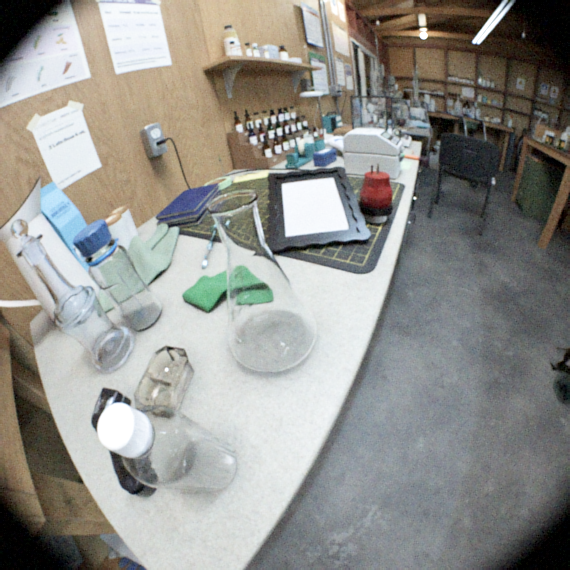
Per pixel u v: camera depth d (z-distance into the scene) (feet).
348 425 2.719
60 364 0.937
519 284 3.807
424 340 3.440
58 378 0.864
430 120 11.716
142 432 0.324
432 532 1.426
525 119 7.762
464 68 8.059
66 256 1.069
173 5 1.288
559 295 3.271
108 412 0.323
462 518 1.426
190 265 1.440
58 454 1.461
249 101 2.951
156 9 1.186
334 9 3.832
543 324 2.956
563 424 1.646
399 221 1.493
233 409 0.741
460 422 2.355
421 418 2.564
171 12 1.329
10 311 1.113
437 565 1.102
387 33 7.689
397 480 2.047
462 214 6.224
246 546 0.394
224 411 0.738
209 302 1.100
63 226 1.215
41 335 1.142
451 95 9.773
